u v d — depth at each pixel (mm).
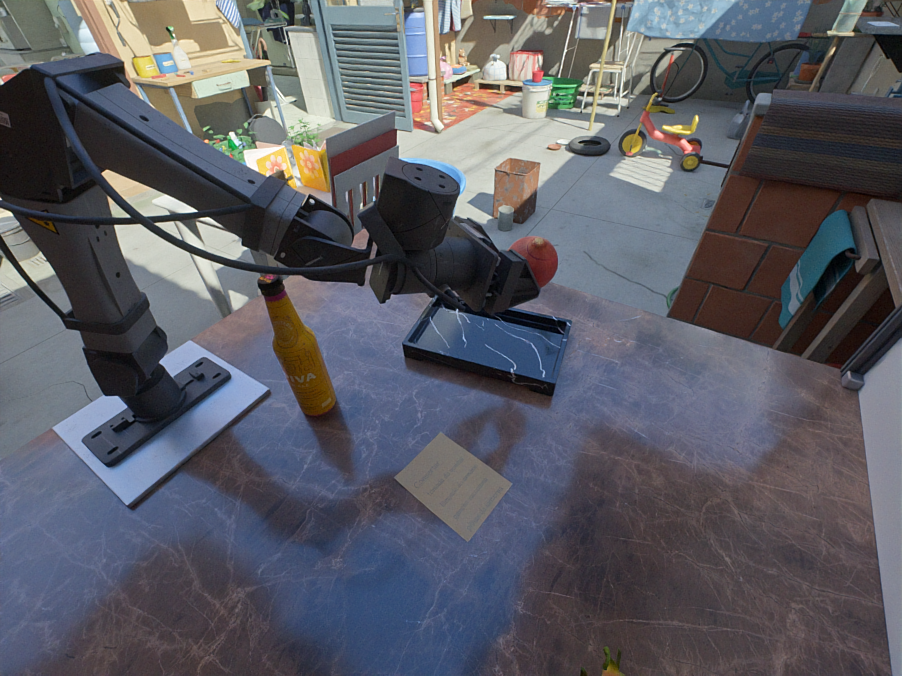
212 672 377
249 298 2234
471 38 5921
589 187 3155
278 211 366
